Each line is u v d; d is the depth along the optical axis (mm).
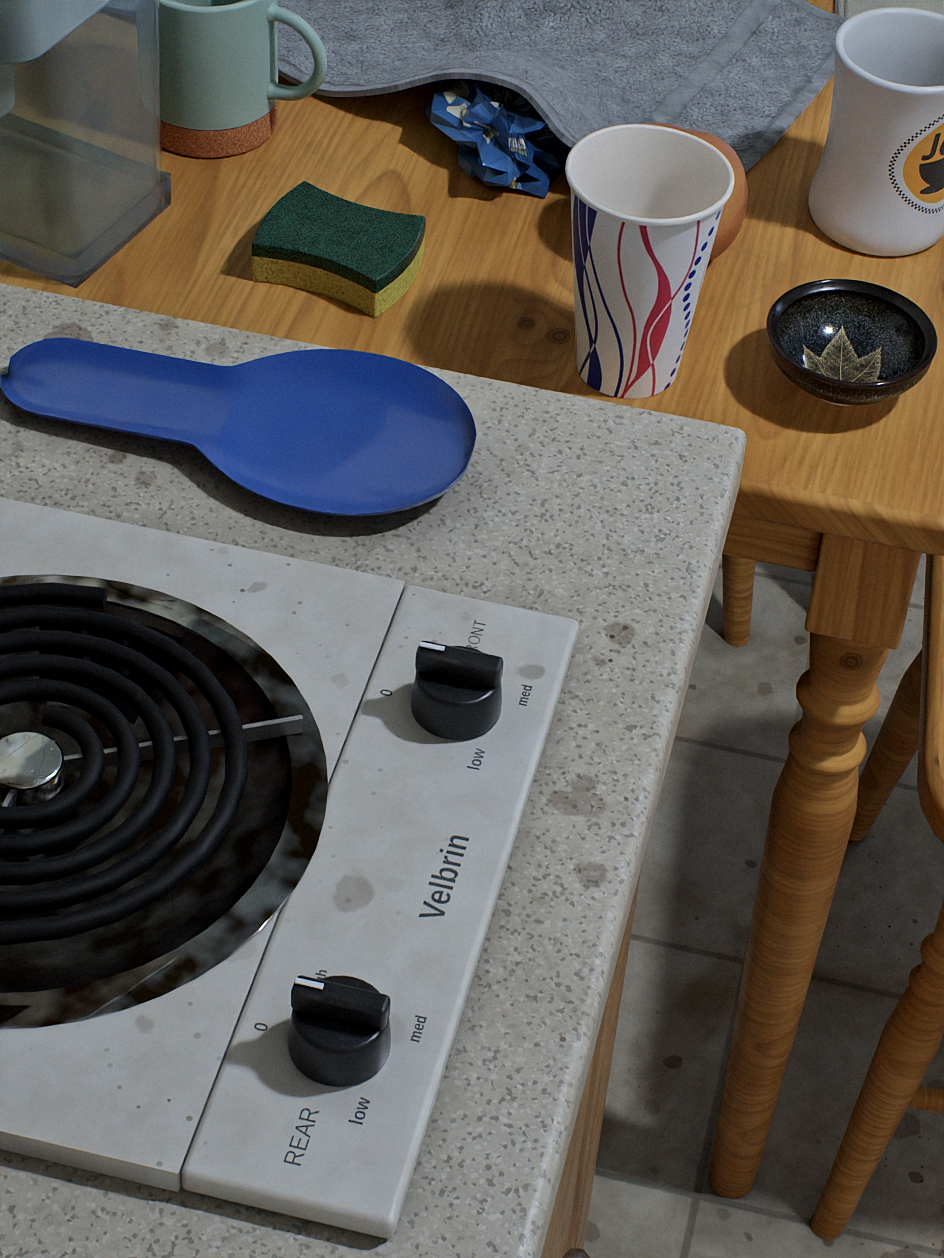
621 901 977
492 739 1014
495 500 1131
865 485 1395
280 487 1121
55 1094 885
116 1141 873
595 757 1026
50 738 982
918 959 2108
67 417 1140
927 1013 1756
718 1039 2040
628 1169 1950
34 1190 872
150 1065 896
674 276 1368
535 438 1162
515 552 1108
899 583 1461
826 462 1407
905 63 1534
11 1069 892
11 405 1159
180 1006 914
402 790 992
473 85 1582
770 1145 1972
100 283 1484
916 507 1385
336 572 1076
